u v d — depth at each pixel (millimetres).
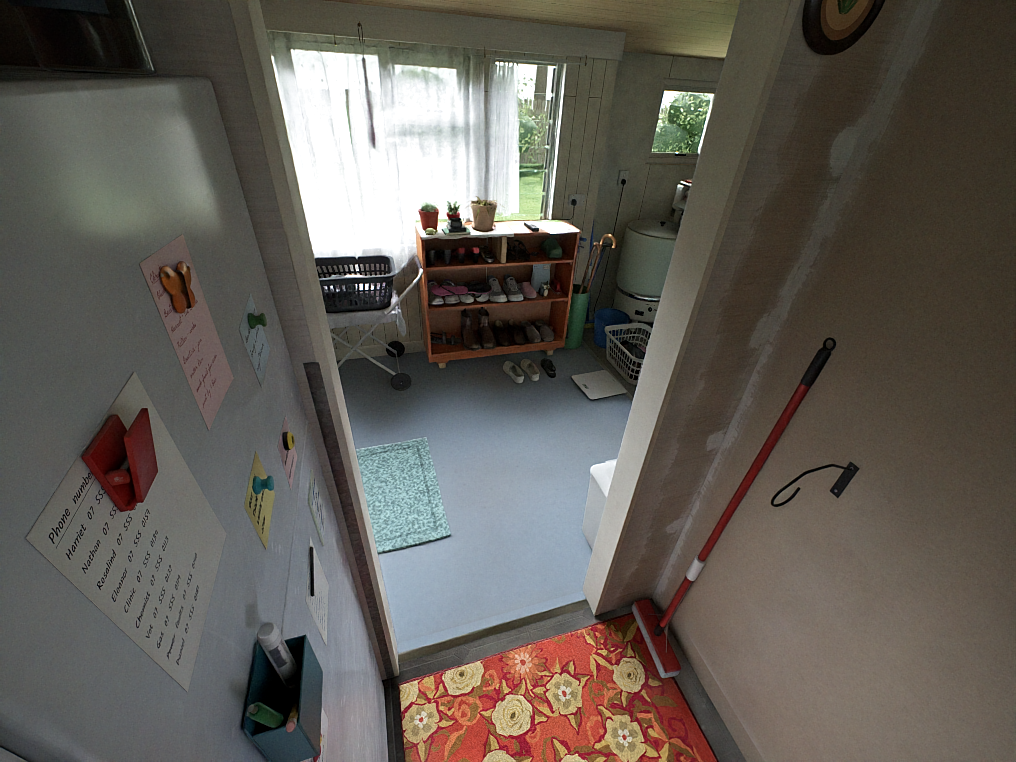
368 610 1251
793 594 1127
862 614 958
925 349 783
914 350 800
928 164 745
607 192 3499
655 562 1633
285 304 699
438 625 1677
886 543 890
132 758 220
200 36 501
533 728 1418
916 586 847
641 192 3587
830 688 1059
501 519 2100
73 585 197
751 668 1308
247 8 499
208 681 305
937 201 739
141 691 233
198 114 437
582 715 1455
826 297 944
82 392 219
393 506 2120
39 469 187
